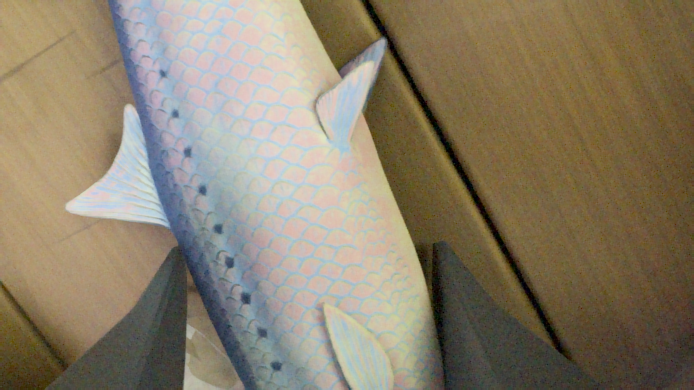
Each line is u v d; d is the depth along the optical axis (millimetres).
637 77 171
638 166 178
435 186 192
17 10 200
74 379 150
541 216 189
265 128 164
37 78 206
